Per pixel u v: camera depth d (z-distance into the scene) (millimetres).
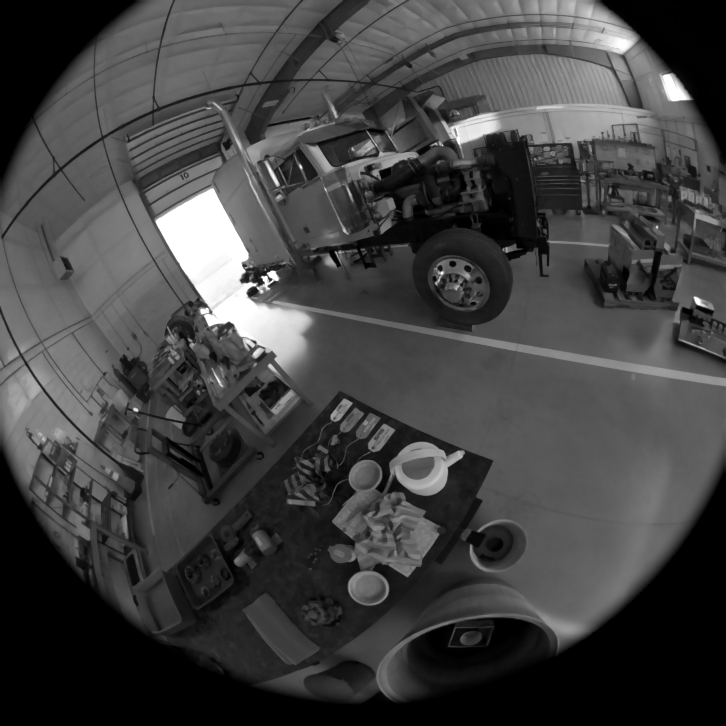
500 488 1097
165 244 6471
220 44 2124
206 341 2728
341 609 293
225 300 8857
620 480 613
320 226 3133
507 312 2371
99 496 1079
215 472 1948
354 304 3918
